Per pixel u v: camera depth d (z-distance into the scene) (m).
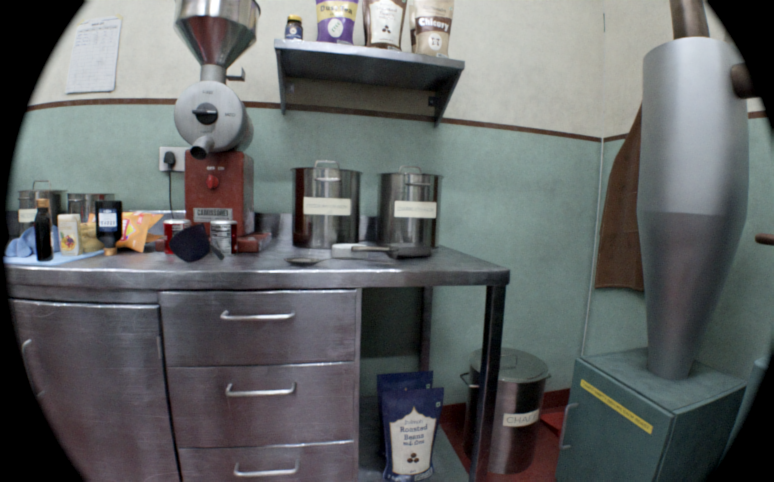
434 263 0.876
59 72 1.044
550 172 1.527
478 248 1.492
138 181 1.170
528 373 1.237
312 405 0.762
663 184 0.730
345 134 1.314
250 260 0.818
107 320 0.646
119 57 1.099
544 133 1.499
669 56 0.690
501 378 1.203
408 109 1.356
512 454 1.217
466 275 0.807
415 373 1.079
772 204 0.837
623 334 1.439
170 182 1.170
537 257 1.562
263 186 1.271
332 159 1.315
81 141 1.104
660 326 0.784
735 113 0.622
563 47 1.474
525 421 1.205
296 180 1.061
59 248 0.776
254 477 0.752
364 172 1.347
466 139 1.423
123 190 1.161
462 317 1.514
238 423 0.730
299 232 1.068
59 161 1.091
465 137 1.421
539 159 1.507
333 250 0.906
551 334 1.630
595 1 1.486
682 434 0.646
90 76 1.076
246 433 0.736
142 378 0.674
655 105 0.742
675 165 0.702
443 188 1.425
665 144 0.721
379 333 1.438
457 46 1.368
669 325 0.762
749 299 0.917
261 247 0.988
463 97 1.399
